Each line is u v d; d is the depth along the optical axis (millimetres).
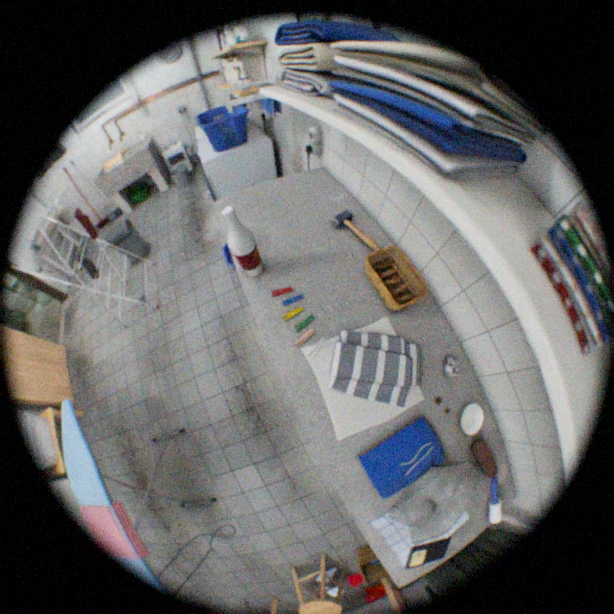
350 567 886
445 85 174
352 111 234
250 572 859
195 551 902
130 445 1218
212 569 836
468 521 374
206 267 1782
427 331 618
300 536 1024
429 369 576
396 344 580
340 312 643
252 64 770
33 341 991
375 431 522
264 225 772
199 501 1094
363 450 504
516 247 144
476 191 173
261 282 682
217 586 747
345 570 875
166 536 926
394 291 637
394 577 317
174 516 1023
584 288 89
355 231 725
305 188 853
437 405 537
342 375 550
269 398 1401
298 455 1263
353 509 440
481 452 436
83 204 1785
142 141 1669
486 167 178
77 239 2081
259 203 821
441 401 538
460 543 339
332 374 552
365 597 686
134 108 1169
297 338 617
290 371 584
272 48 507
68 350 1496
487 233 148
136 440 1241
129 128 1385
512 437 423
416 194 513
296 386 570
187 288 1712
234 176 1337
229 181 1357
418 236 601
